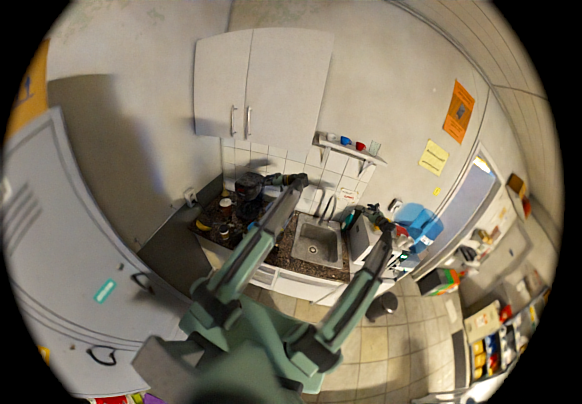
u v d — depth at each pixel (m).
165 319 0.309
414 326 0.923
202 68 0.503
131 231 0.443
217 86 0.560
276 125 0.628
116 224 0.353
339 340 0.245
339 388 0.535
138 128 0.375
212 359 0.247
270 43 0.399
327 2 0.316
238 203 1.229
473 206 0.719
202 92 0.589
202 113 0.666
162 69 0.345
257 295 1.350
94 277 0.093
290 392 0.180
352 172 0.940
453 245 0.968
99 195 0.257
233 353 0.115
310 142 0.635
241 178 0.980
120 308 0.141
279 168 1.085
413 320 1.000
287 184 0.681
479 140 0.342
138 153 0.418
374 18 0.298
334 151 0.898
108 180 0.293
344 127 0.792
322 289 1.005
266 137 0.676
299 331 0.280
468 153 0.461
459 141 0.471
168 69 0.374
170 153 0.618
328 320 0.290
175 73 0.423
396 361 0.621
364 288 0.330
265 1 0.367
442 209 0.800
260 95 0.557
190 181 0.855
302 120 0.585
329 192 1.087
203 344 0.280
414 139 0.655
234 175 1.238
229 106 0.617
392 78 0.505
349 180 0.981
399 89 0.526
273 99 0.558
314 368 0.199
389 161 0.810
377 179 0.913
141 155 0.438
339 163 0.933
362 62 0.518
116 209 0.350
